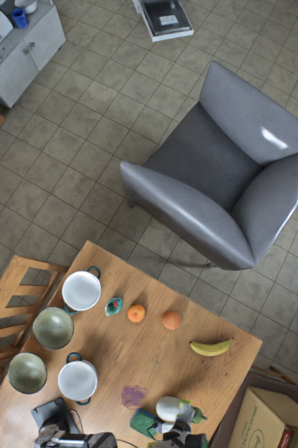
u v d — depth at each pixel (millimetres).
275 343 1649
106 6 2101
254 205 1125
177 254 1741
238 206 1202
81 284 960
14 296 1678
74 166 1837
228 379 916
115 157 1853
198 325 949
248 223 1102
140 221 1776
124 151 1862
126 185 1288
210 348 906
